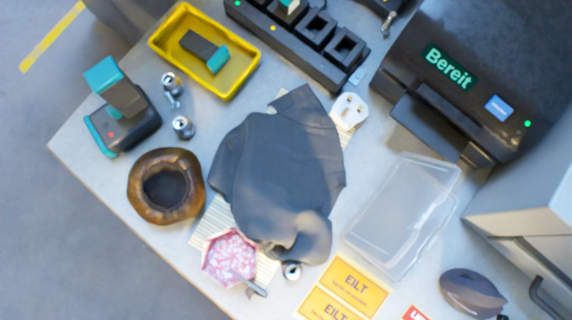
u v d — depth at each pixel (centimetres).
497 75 45.4
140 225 59.4
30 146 153.5
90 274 144.4
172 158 55.4
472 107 48.5
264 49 64.7
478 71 46.1
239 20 63.5
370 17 66.0
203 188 57.0
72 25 163.7
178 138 61.9
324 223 56.3
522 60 44.8
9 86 158.4
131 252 146.1
